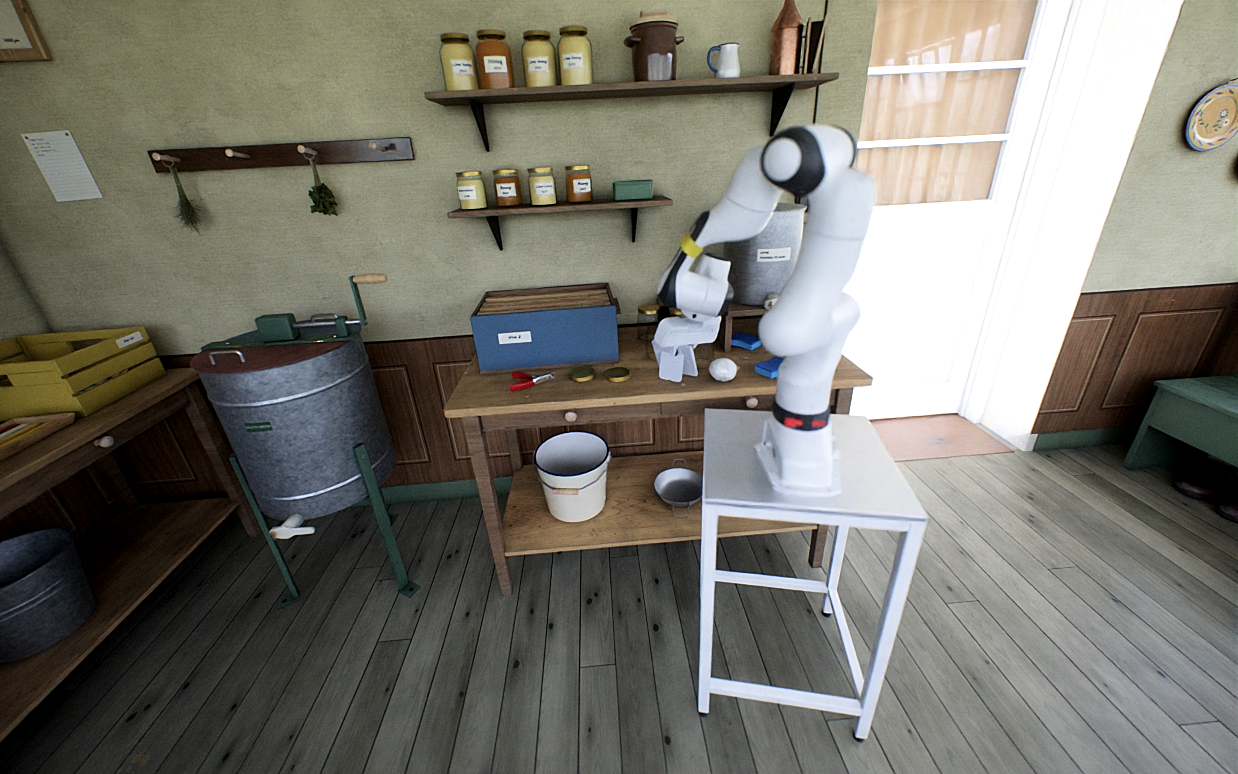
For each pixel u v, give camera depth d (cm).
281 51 141.4
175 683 139.6
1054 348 203.4
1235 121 166.2
